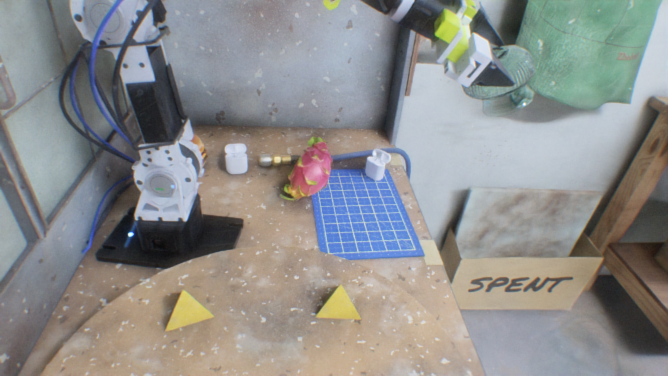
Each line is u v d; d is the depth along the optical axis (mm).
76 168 646
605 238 1556
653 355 1497
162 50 535
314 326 523
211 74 966
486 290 1552
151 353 476
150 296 541
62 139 605
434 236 1633
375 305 557
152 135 538
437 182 1478
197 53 935
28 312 510
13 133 495
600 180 1536
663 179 1560
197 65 951
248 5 885
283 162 901
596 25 1082
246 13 894
